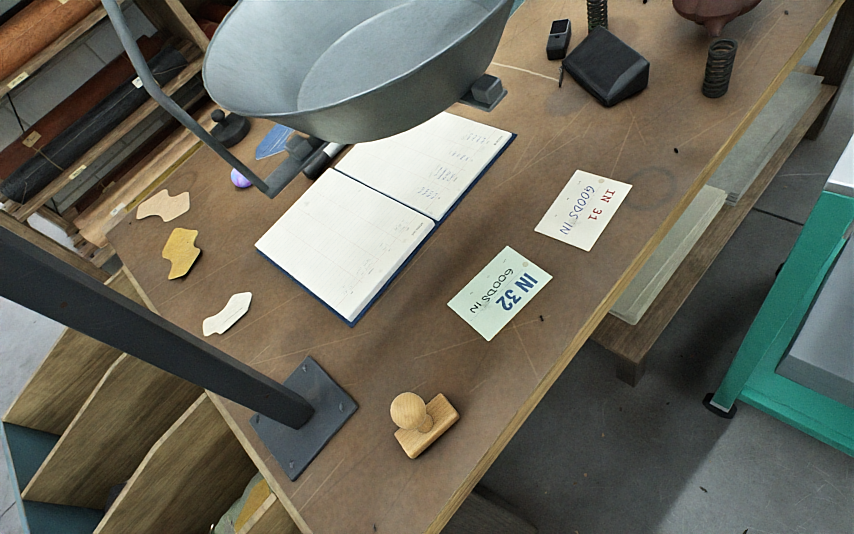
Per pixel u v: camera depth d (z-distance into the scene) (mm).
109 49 2240
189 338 371
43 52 1684
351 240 618
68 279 283
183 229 774
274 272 656
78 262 2026
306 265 622
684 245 1117
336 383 525
